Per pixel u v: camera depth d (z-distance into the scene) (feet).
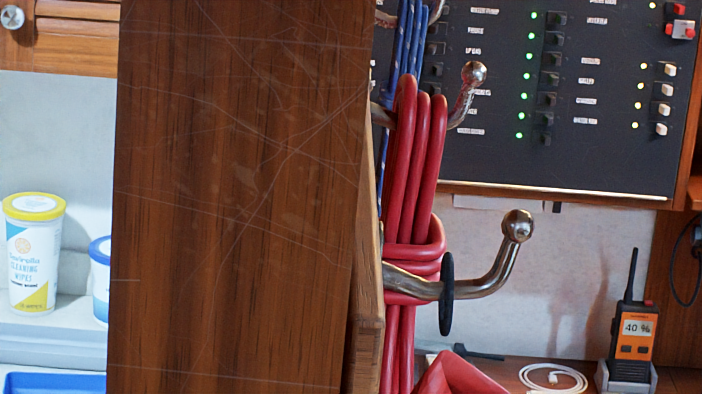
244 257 1.571
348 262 1.573
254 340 1.600
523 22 7.366
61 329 7.814
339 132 1.529
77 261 8.319
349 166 1.540
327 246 1.568
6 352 7.545
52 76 8.035
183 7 1.487
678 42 7.402
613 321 8.073
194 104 1.519
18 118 8.106
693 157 8.170
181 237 1.563
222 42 1.499
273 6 1.488
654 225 8.327
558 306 8.475
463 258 8.379
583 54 7.419
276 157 1.537
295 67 1.507
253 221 1.558
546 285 8.434
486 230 8.328
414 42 3.850
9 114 8.099
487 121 7.523
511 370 8.380
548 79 7.444
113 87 8.057
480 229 8.326
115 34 7.150
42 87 8.053
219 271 1.575
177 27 1.494
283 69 1.508
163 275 1.576
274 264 1.573
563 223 8.319
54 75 8.033
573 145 7.566
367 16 1.492
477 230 8.328
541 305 8.472
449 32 7.380
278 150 1.534
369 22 1.494
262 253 1.569
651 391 8.137
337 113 1.523
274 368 1.611
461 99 3.116
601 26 7.375
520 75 7.450
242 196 1.550
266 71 1.509
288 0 1.486
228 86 1.513
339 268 1.575
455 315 8.487
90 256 7.971
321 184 1.546
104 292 7.978
